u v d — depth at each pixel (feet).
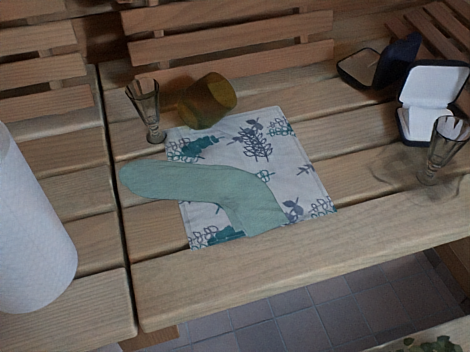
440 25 2.903
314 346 4.693
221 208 2.105
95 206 2.122
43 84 2.758
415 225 2.039
